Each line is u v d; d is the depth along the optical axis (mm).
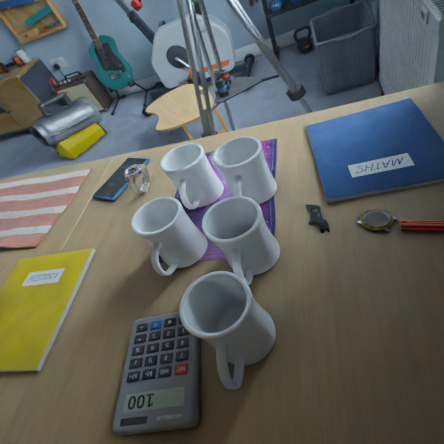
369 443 320
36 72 3014
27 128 3275
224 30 2312
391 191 503
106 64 2814
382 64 1553
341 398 350
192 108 1961
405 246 437
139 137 2550
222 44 2373
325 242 481
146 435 392
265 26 2629
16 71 2944
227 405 382
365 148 574
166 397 394
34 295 613
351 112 667
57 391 472
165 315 478
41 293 610
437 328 363
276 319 429
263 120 2102
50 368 502
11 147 3333
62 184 881
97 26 2802
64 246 697
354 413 339
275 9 2285
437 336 359
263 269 475
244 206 463
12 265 713
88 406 441
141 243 620
